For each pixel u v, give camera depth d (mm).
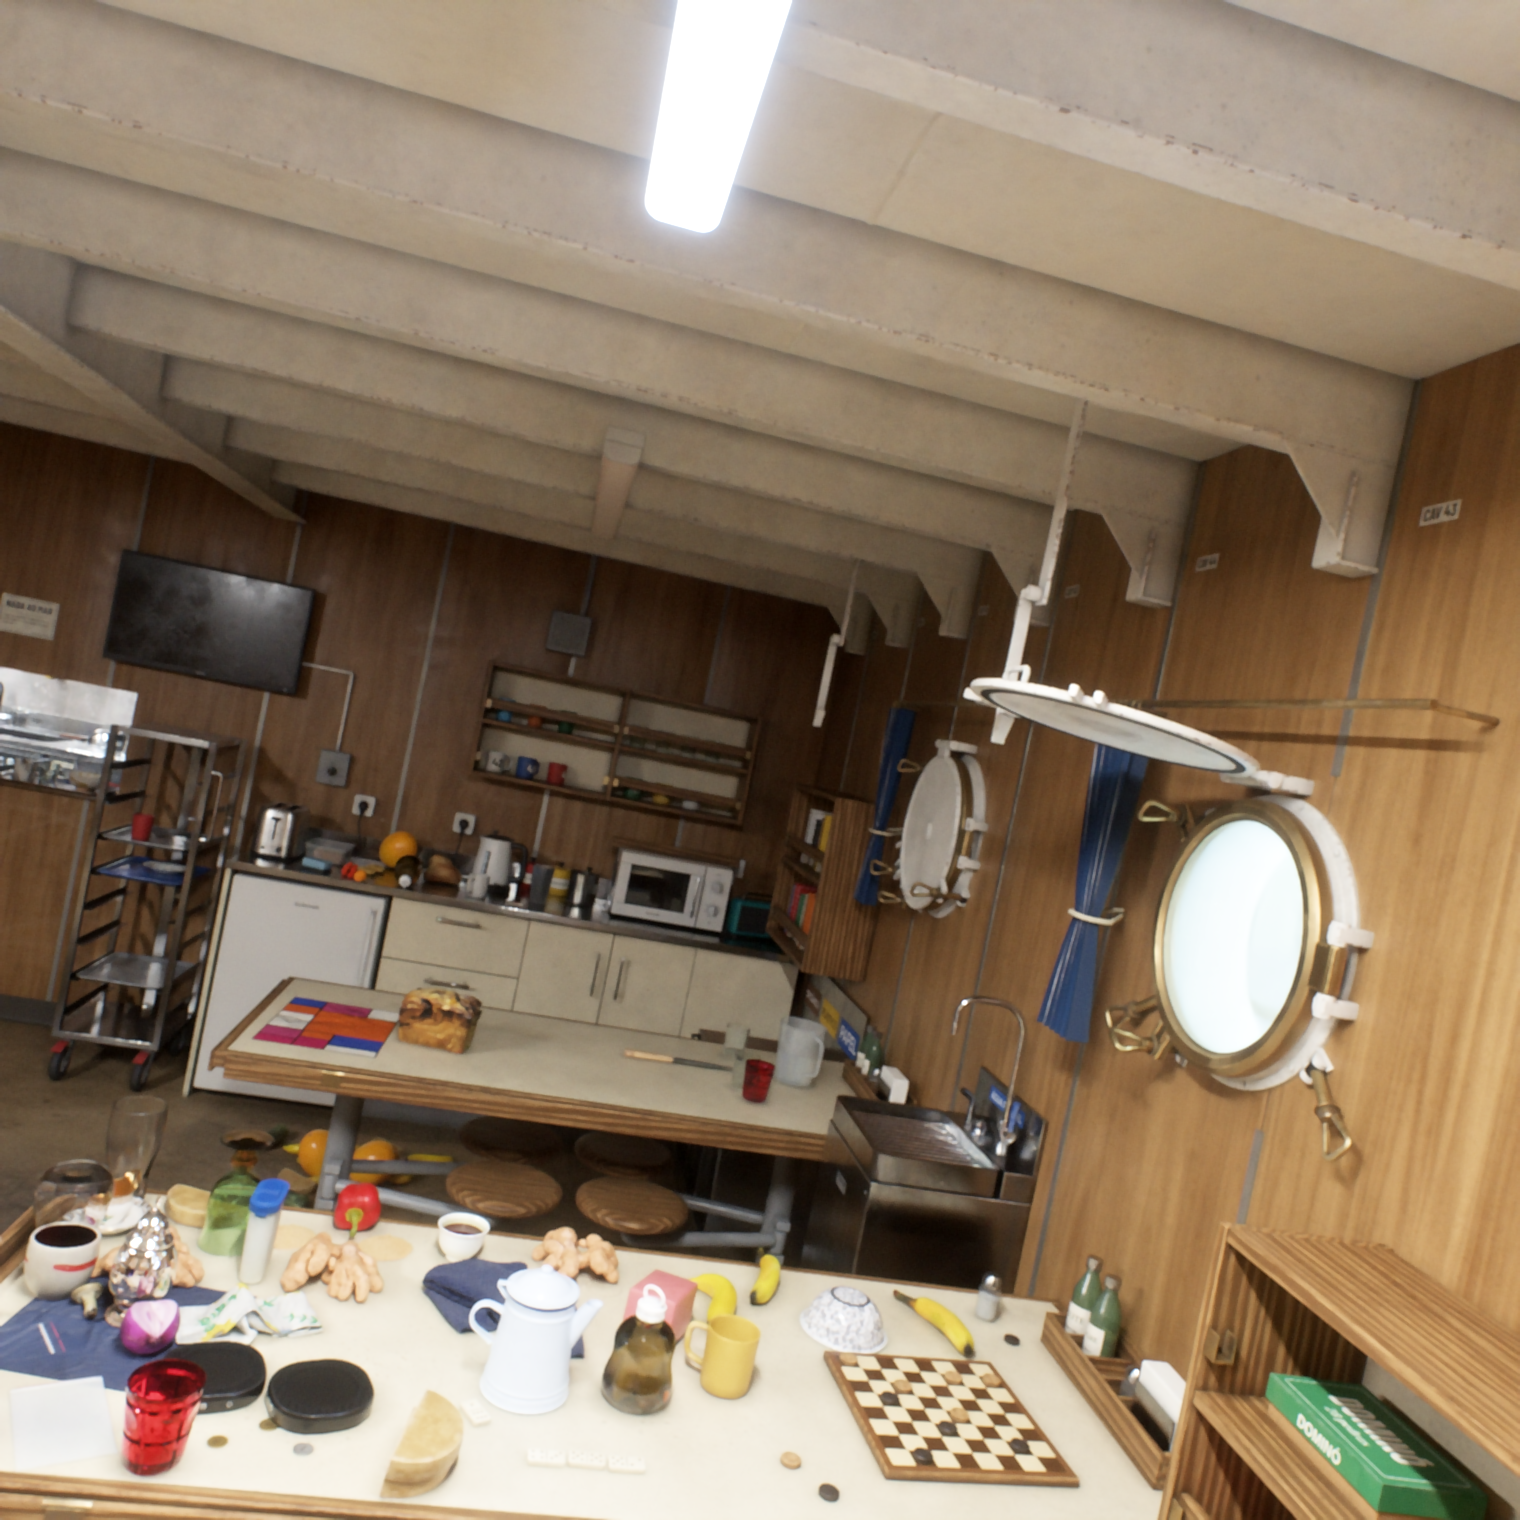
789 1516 1471
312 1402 1471
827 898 3877
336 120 1501
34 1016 4716
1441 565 1647
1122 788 2170
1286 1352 1470
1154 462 2360
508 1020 3439
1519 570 1508
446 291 2115
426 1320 1751
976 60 1017
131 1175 1864
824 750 5151
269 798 4825
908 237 1633
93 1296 1607
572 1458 1486
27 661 4645
